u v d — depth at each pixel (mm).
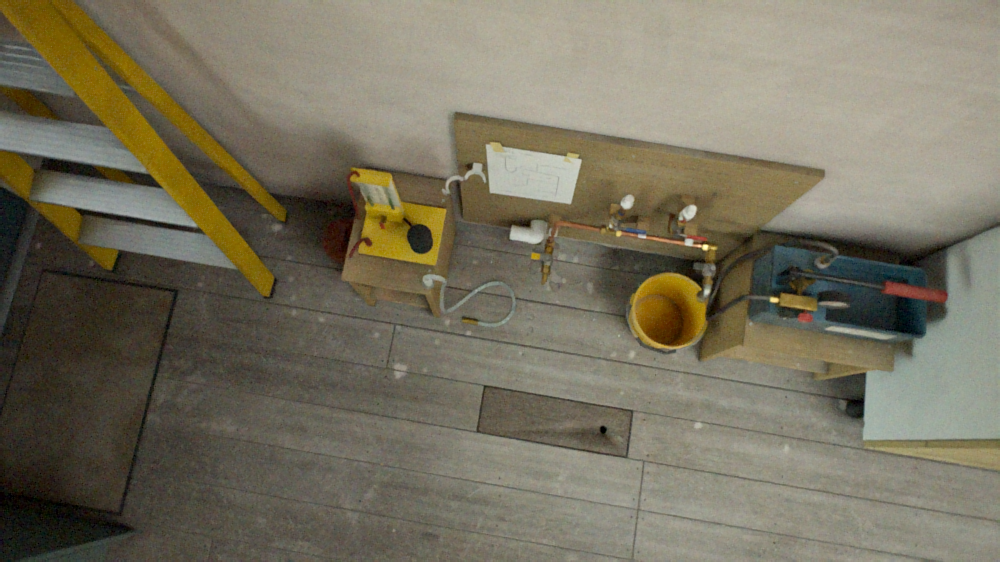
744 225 1760
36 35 1086
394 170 1854
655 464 2082
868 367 1747
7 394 2118
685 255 2081
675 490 2066
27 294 2195
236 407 2119
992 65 1017
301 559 2027
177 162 1537
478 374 2140
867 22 973
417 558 2028
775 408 2117
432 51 1243
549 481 2073
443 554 2030
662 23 1055
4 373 2142
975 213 1509
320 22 1212
